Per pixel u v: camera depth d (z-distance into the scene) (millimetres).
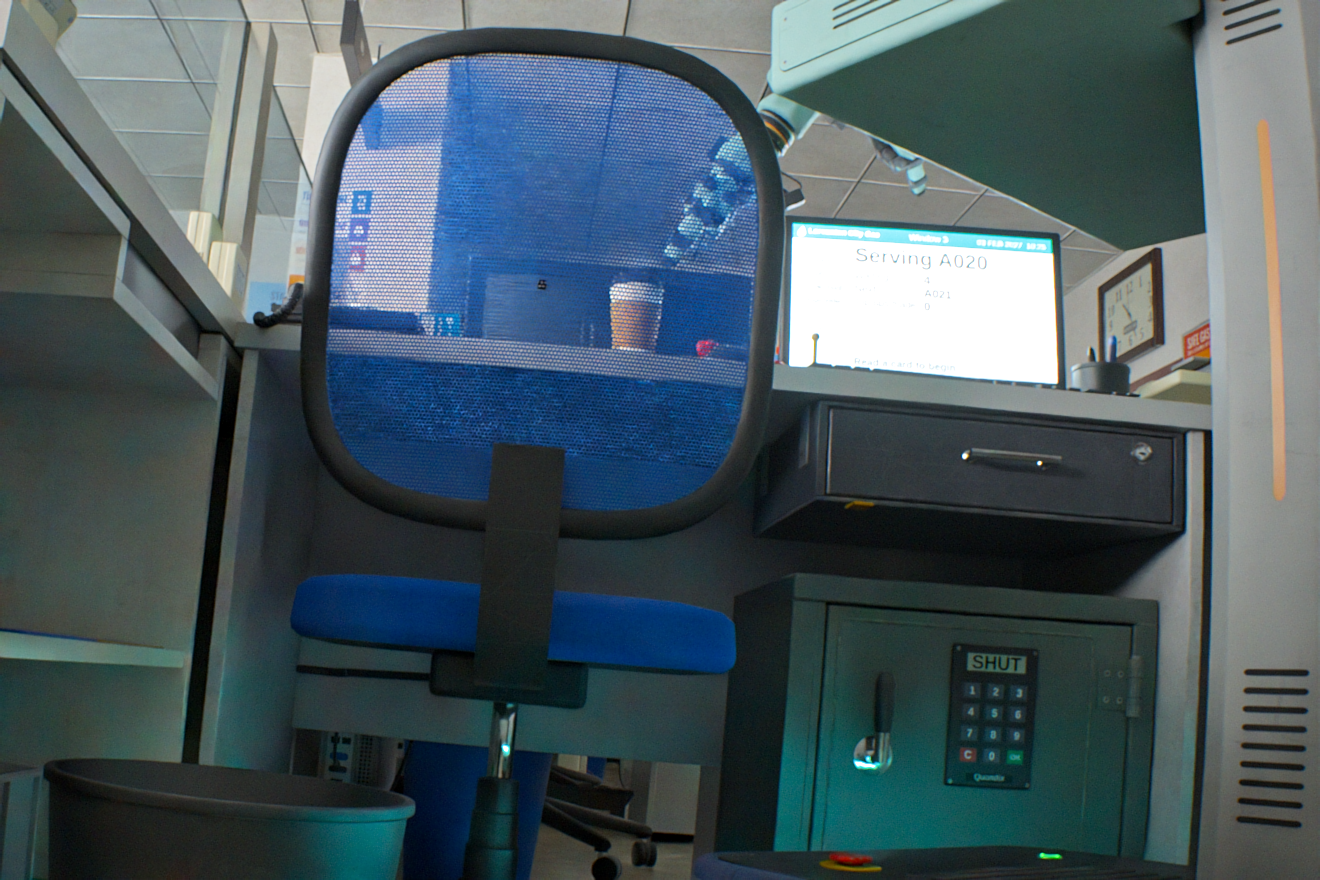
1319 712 688
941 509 1518
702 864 995
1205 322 5529
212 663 1555
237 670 1637
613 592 2090
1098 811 1511
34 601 1562
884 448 1535
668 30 4887
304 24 5141
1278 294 750
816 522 1717
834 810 1541
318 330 1403
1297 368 733
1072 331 7150
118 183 1122
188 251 1372
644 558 2094
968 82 969
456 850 2171
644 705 2057
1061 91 958
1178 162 1045
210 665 1555
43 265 1162
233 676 1615
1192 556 1478
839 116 1062
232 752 1643
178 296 1439
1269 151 764
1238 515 756
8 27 853
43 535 1574
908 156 1960
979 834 1520
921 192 2017
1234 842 720
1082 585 1796
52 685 1544
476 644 1300
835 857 987
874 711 1515
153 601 1551
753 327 1361
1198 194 1102
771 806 1578
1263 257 762
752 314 1362
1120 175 1091
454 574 2114
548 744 2060
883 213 6444
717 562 2084
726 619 1398
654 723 2052
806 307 2012
